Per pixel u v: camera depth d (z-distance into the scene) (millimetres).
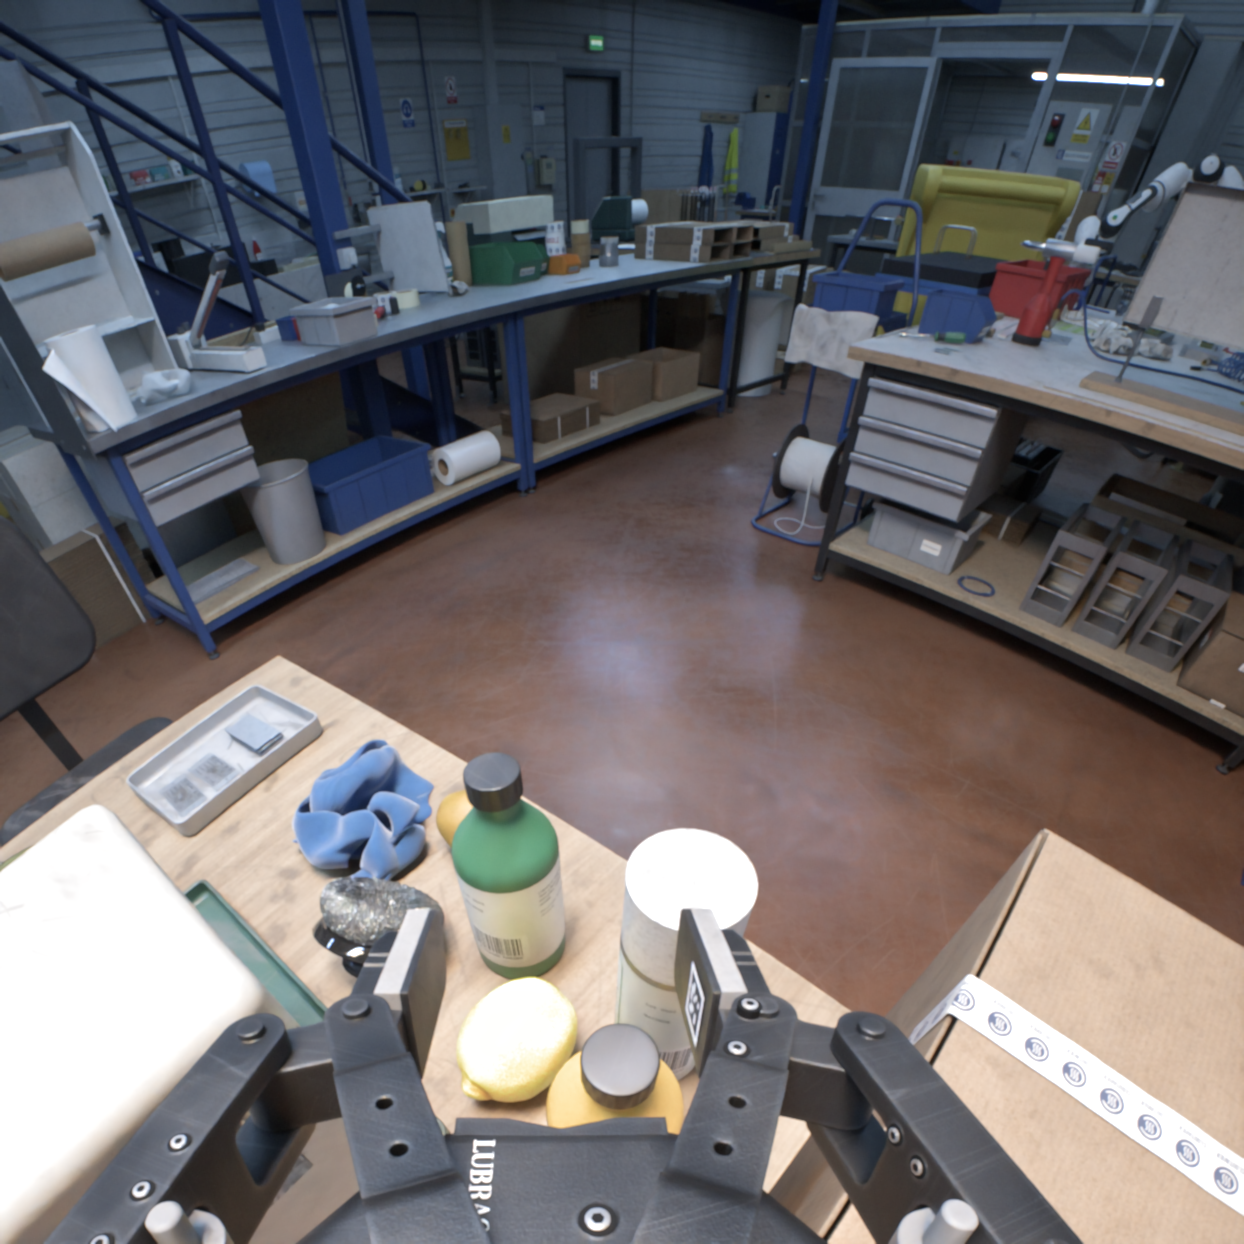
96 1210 73
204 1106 90
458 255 2341
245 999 220
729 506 2771
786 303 3808
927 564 2100
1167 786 1720
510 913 420
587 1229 74
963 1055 479
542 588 2390
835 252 4350
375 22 3524
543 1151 85
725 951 128
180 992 219
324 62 3506
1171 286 1191
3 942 237
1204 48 3186
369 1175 74
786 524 2654
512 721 1952
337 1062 99
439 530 2763
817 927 1512
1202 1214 398
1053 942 526
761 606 2261
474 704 2010
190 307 2098
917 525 2023
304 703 707
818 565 2309
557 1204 78
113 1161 80
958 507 1802
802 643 2124
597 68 4734
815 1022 470
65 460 1885
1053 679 2007
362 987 125
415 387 3874
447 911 539
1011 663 2056
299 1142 112
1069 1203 414
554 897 434
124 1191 76
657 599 2306
